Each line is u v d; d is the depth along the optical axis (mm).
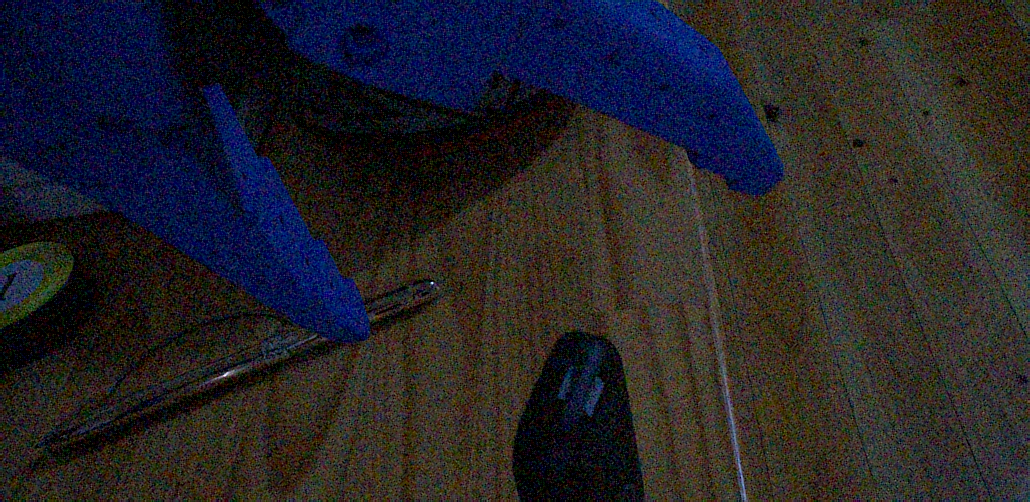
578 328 298
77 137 122
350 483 272
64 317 346
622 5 126
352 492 270
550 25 121
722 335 286
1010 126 1404
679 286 302
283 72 360
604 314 300
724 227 1371
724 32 1774
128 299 360
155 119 112
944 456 1028
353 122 354
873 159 1414
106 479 294
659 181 345
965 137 1407
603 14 122
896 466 1031
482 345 302
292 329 327
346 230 364
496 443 271
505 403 282
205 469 288
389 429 284
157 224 142
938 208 1309
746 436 1098
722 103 135
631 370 281
